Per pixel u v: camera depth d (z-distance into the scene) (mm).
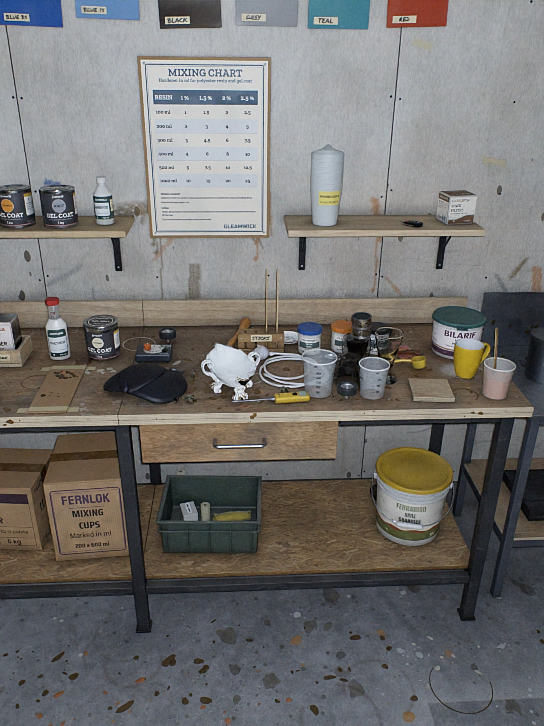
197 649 2189
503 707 2010
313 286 2402
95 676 2092
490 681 2092
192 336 2308
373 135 2175
